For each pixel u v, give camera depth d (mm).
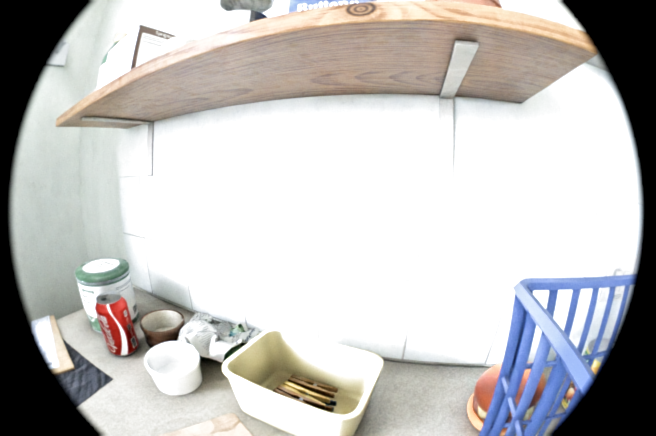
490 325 367
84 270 395
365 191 402
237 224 480
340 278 434
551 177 316
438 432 255
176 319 470
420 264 392
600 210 281
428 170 377
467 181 362
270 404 259
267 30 193
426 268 390
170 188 525
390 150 390
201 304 546
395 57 236
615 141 258
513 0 278
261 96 402
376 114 388
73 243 688
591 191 291
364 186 401
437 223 376
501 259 351
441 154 362
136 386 294
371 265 415
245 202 468
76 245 701
